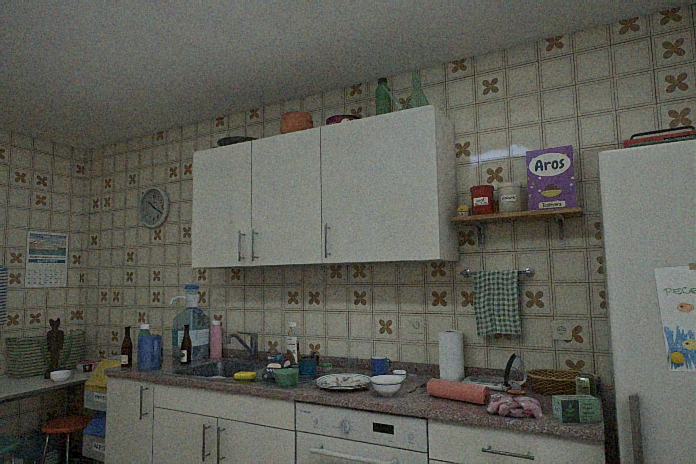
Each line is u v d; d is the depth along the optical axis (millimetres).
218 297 3008
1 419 3193
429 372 2280
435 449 1678
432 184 2014
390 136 2129
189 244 3173
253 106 2940
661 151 1363
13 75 2442
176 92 2700
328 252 2239
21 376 3075
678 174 1339
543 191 2011
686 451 1280
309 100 2783
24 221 3400
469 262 2249
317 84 2623
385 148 2136
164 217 3278
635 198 1385
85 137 3510
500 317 2097
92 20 1942
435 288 2320
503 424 1555
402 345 2379
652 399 1326
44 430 2955
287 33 2072
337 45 2186
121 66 2362
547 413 1609
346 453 1796
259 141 2502
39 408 3412
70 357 3350
